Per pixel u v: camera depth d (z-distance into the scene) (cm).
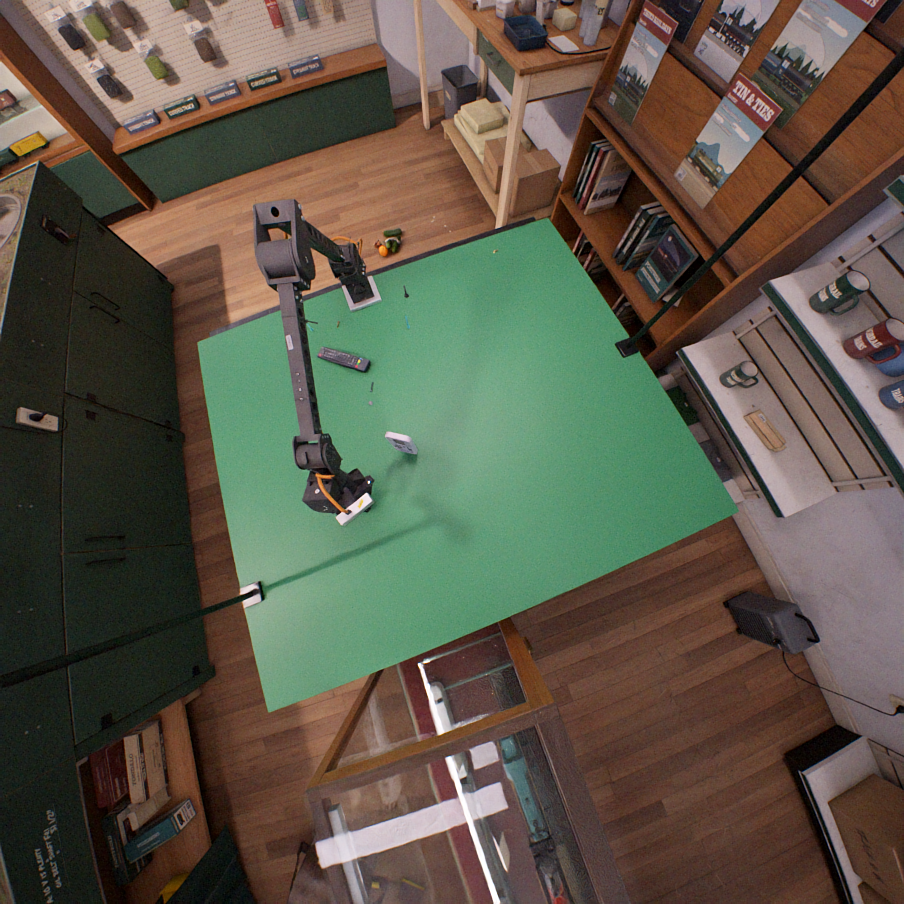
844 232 76.1
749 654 127.8
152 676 107.6
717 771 116.6
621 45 95.8
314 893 94.1
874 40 50.4
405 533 75.5
